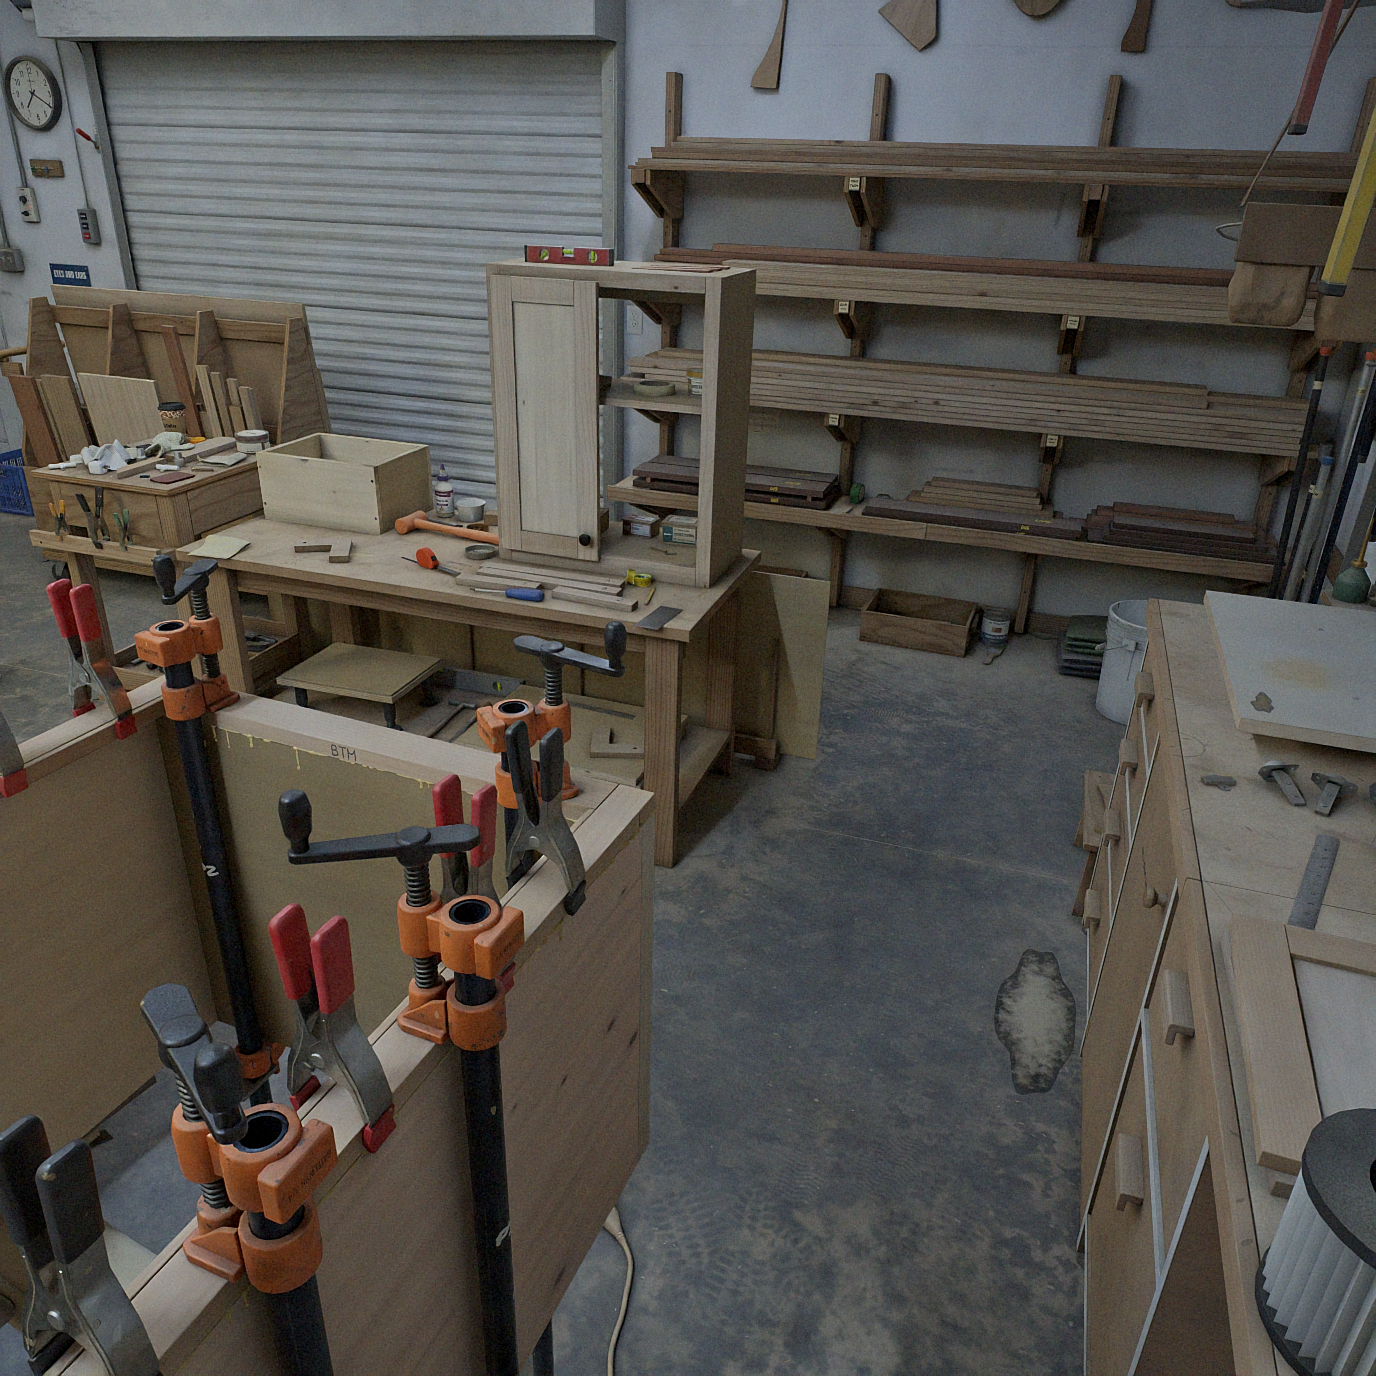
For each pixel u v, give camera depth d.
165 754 1.214
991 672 4.160
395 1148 0.705
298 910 0.619
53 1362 0.532
